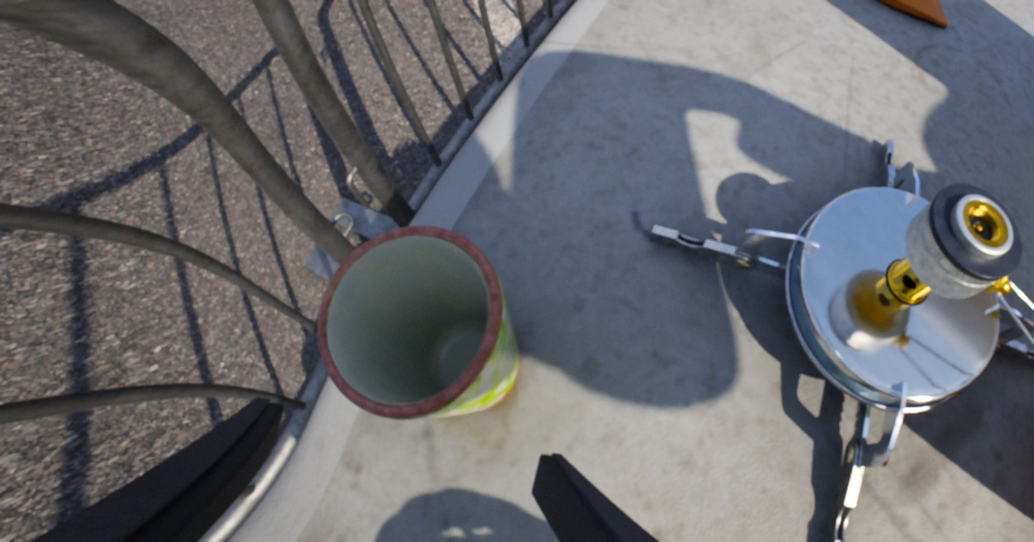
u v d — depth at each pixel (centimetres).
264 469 39.9
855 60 29.0
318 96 43.3
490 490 11.3
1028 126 29.9
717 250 17.3
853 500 13.0
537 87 21.1
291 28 36.2
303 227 44.4
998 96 31.1
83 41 21.0
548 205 17.8
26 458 44.2
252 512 8.7
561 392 13.8
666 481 13.1
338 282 8.8
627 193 19.1
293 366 57.8
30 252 54.8
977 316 15.7
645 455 13.4
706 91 23.9
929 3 35.0
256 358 55.5
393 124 93.2
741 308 17.4
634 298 16.5
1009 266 12.0
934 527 13.8
